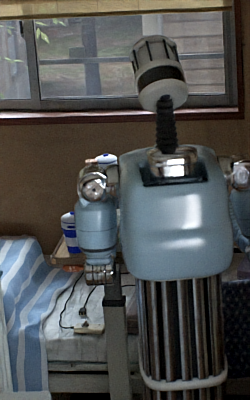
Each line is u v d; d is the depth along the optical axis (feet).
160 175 9.634
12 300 13.089
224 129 14.781
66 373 13.328
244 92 14.576
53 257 12.021
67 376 12.894
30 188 15.466
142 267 9.643
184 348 9.976
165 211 9.518
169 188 9.498
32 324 12.987
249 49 14.378
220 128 14.784
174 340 9.986
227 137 14.812
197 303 9.849
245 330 12.103
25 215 15.613
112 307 12.103
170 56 10.166
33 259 14.477
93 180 10.191
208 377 10.092
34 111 15.314
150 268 9.633
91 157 15.184
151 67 9.991
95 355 12.833
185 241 9.565
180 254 9.594
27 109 15.443
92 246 10.371
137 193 9.516
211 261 9.643
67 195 15.421
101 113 14.987
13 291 13.325
